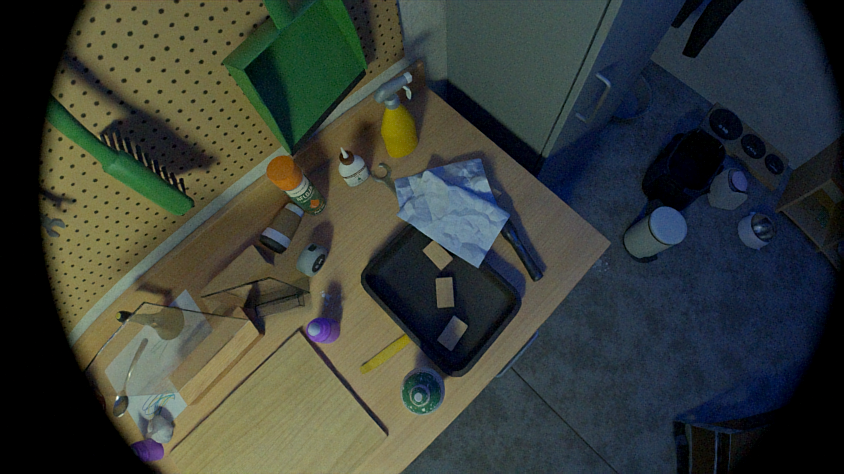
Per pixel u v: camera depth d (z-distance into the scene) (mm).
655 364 1477
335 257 797
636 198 1801
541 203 840
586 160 1896
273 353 714
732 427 1210
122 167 427
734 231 1713
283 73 562
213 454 619
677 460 1284
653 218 1467
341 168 790
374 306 752
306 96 620
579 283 1635
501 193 834
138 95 457
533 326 729
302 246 809
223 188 707
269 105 565
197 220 730
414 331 712
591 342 1528
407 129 808
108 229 550
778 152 1853
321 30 589
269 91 554
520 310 743
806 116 1603
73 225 486
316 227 827
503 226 783
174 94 500
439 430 654
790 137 1755
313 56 598
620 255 1683
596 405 1421
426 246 802
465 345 716
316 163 872
